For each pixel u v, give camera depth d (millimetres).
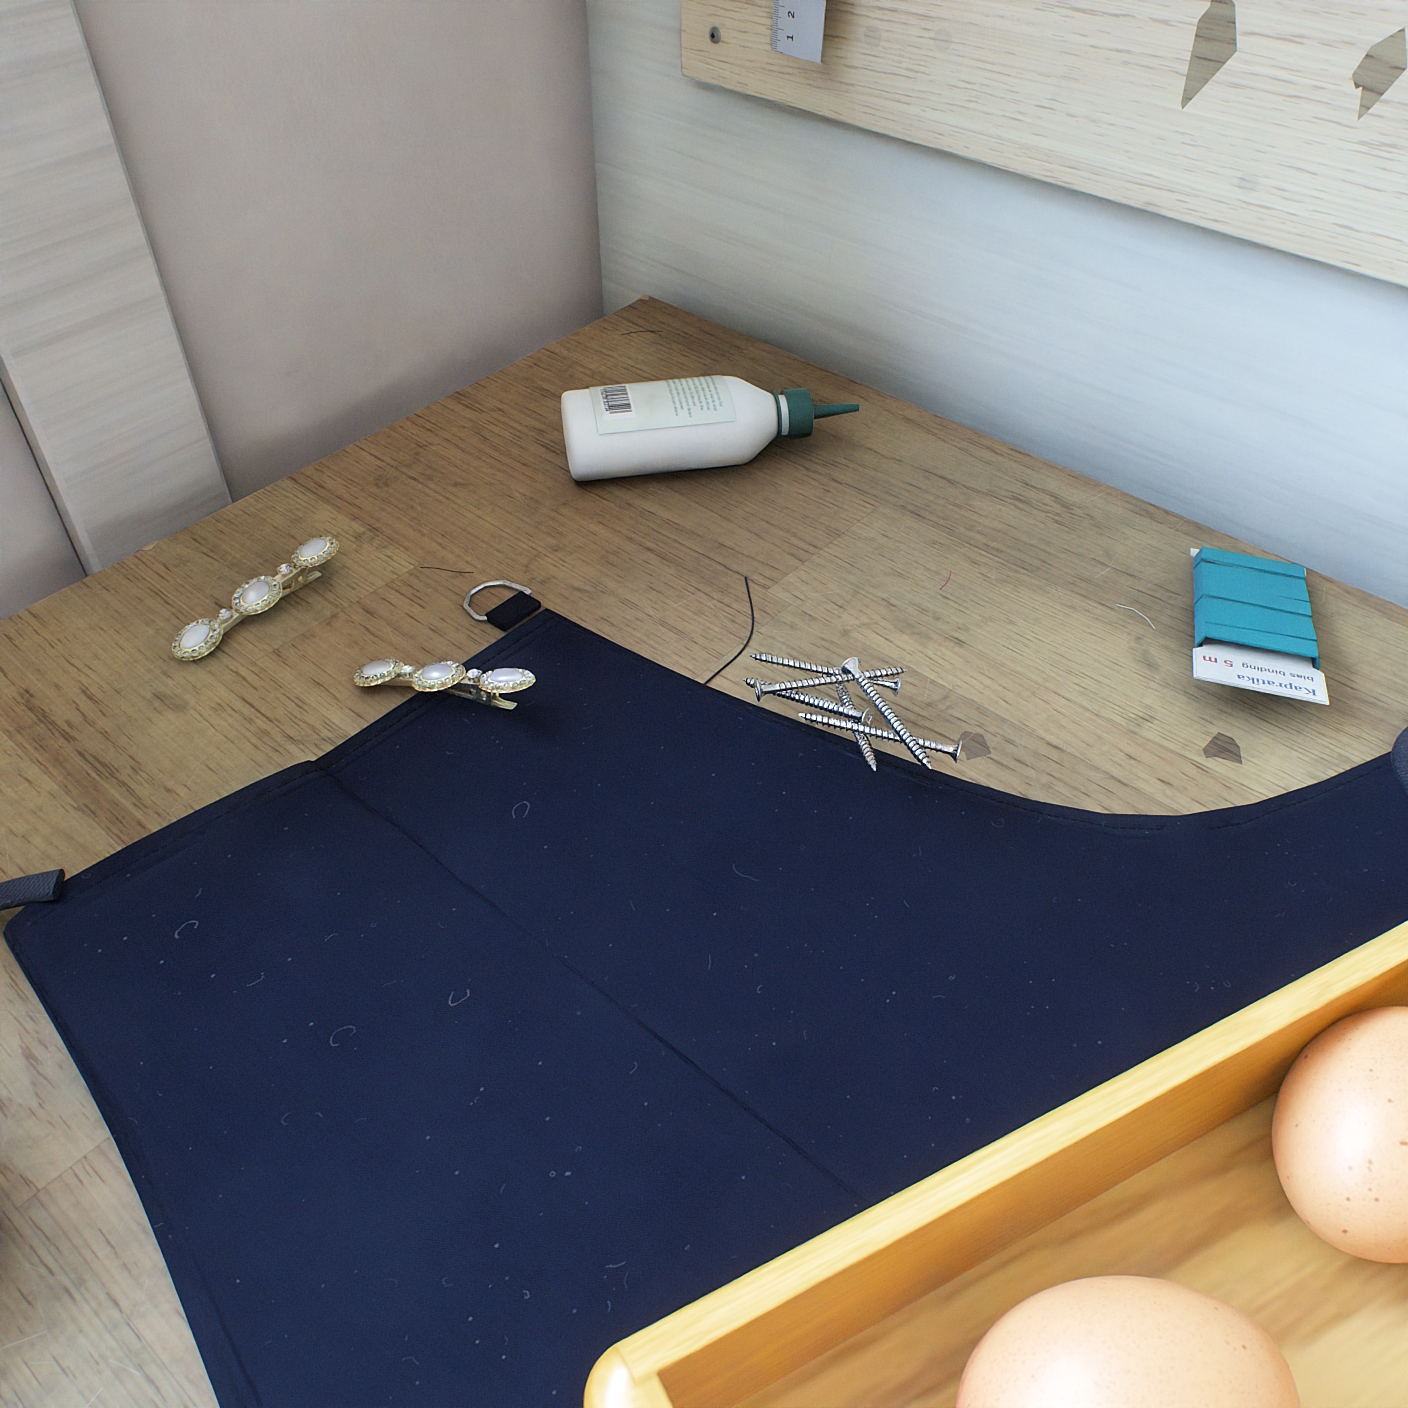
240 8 557
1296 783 471
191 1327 328
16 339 534
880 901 430
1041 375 634
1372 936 418
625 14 689
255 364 648
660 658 522
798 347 734
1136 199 537
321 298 660
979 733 490
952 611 544
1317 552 585
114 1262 341
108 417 583
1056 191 576
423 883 433
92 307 553
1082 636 533
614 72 716
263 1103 373
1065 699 504
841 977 407
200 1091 373
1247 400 568
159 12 532
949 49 557
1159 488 623
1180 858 443
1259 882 435
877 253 661
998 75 549
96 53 521
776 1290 199
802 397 616
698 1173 359
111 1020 383
